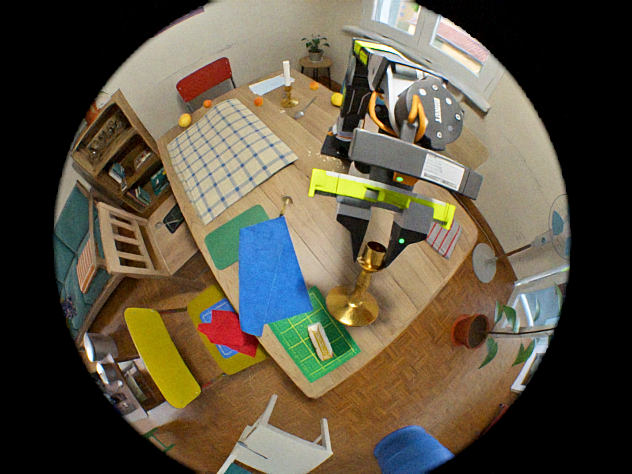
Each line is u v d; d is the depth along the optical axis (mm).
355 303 295
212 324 826
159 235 956
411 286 600
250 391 1124
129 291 1284
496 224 1303
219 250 625
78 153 557
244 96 846
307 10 943
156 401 909
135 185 1387
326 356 503
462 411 982
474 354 1155
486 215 1372
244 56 1187
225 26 784
